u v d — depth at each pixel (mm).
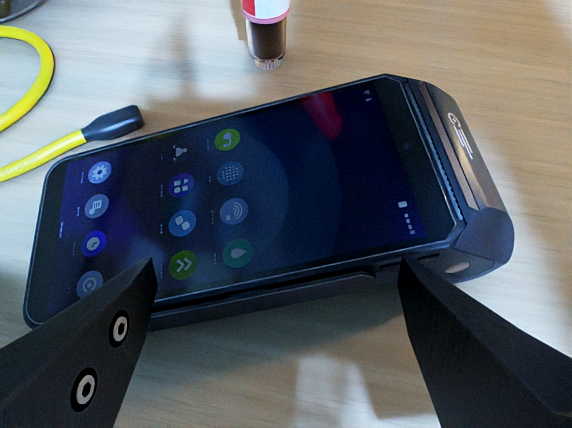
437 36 224
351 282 120
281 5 177
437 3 238
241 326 149
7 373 64
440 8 236
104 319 83
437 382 89
